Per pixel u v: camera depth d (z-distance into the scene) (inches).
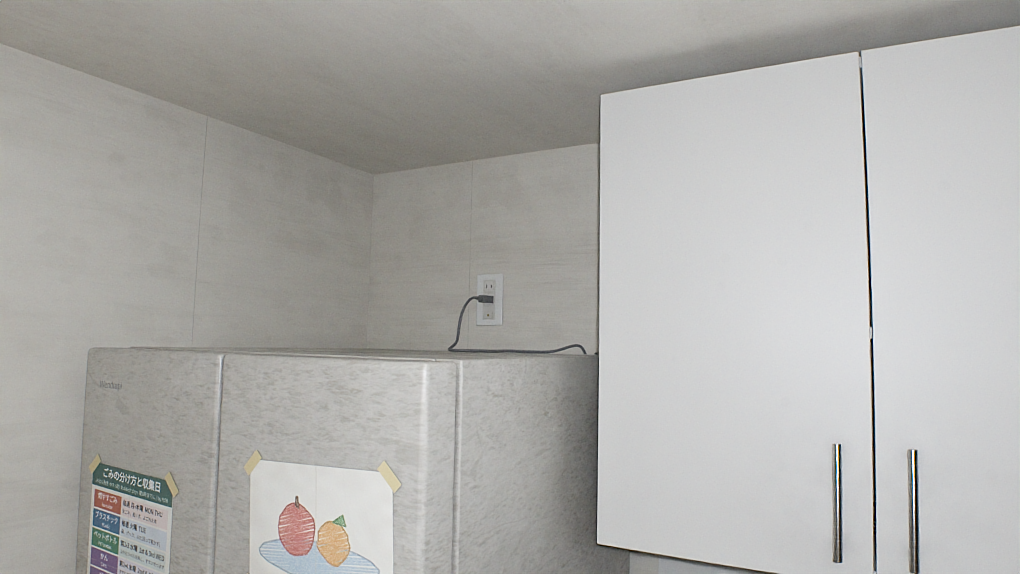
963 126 30.60
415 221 63.85
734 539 34.06
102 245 42.41
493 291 58.40
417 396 27.17
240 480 32.02
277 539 30.36
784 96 34.86
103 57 39.20
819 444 32.50
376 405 28.19
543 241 56.73
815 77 34.16
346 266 63.14
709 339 35.68
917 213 31.28
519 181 58.47
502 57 38.83
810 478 32.55
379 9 33.32
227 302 51.01
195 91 44.77
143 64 40.26
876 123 32.52
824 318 32.93
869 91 32.80
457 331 54.34
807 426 32.85
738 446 34.41
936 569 29.50
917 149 31.51
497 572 31.75
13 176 37.71
